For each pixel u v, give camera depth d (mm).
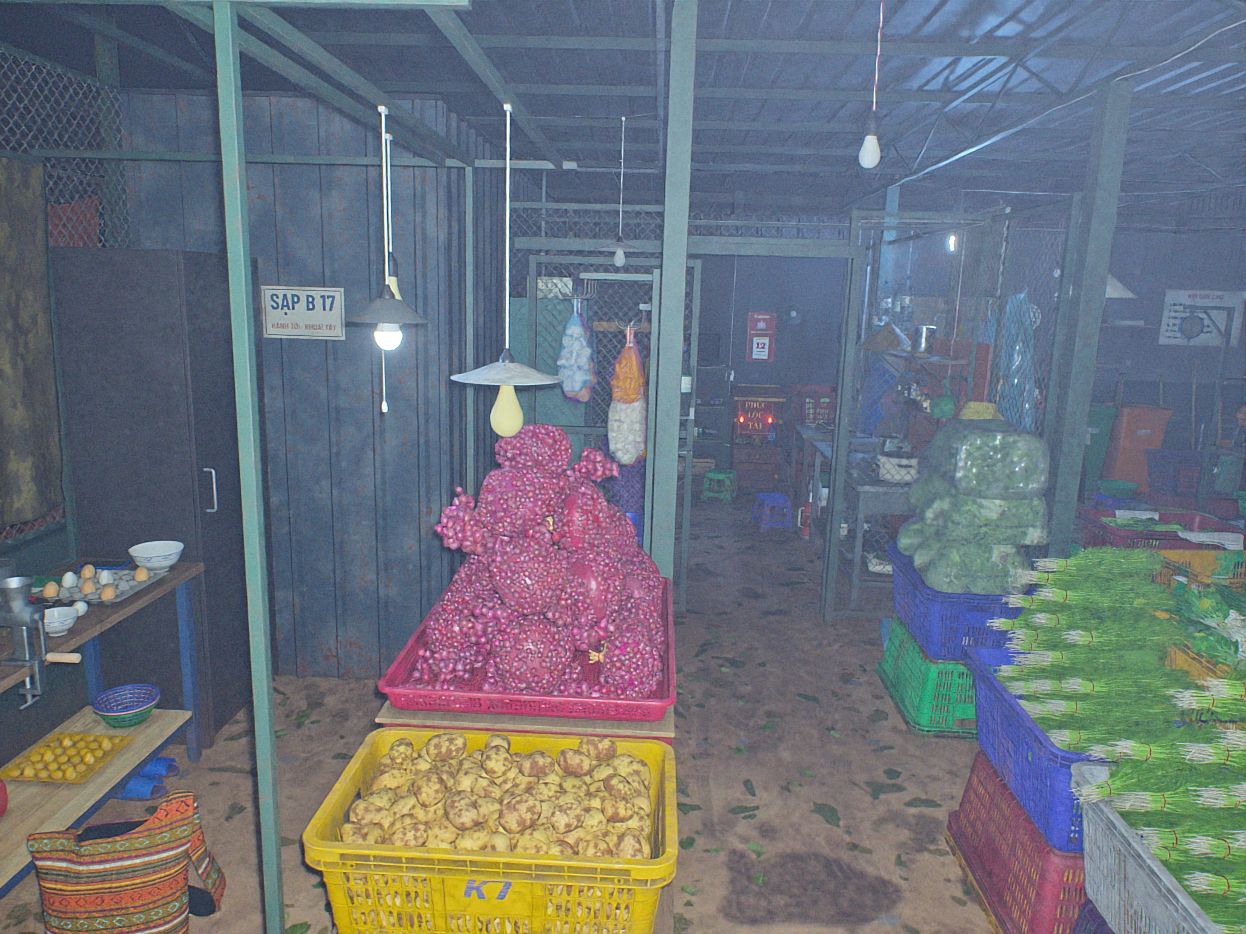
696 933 2556
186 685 3329
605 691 2061
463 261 4125
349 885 1652
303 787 3237
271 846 1554
